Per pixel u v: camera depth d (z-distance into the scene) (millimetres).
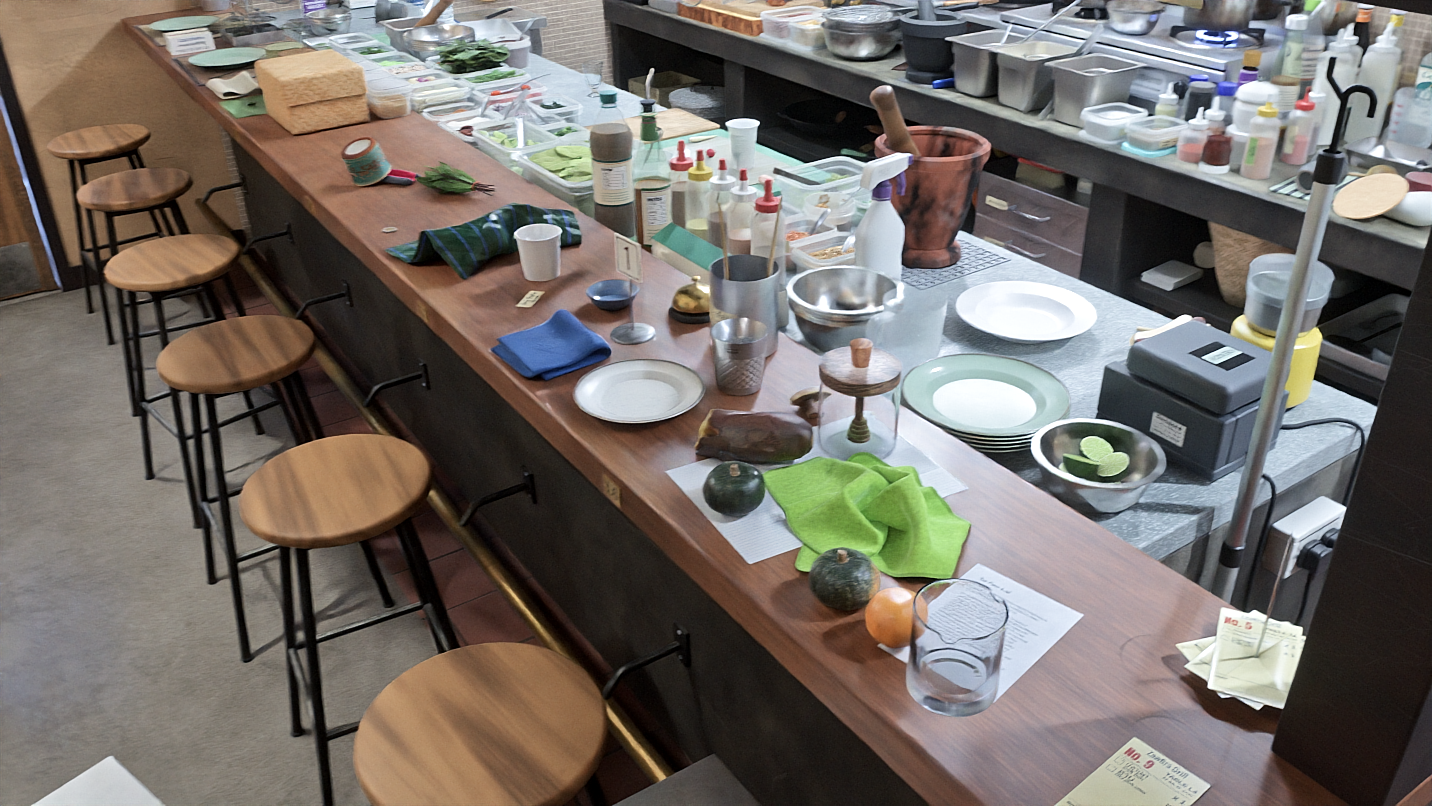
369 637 2584
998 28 3645
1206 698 1054
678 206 2166
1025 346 1795
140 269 2782
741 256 1677
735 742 2036
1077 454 1483
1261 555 1550
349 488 1928
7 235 4174
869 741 1077
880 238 1892
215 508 3042
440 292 1890
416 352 3051
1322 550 1511
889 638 1100
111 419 3468
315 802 2176
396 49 3594
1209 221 2982
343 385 3087
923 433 1472
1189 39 3208
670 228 2052
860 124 4296
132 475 3191
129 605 2697
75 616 2665
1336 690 918
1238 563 1422
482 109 2817
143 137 3783
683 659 2107
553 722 1452
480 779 1373
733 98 4486
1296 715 959
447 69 3087
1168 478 1467
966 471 1394
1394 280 2481
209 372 2301
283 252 4185
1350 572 877
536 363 1614
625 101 3088
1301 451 1514
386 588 2657
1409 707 866
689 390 1554
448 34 3538
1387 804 919
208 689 2447
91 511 3041
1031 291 1907
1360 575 871
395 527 2155
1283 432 1557
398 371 3270
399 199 2290
